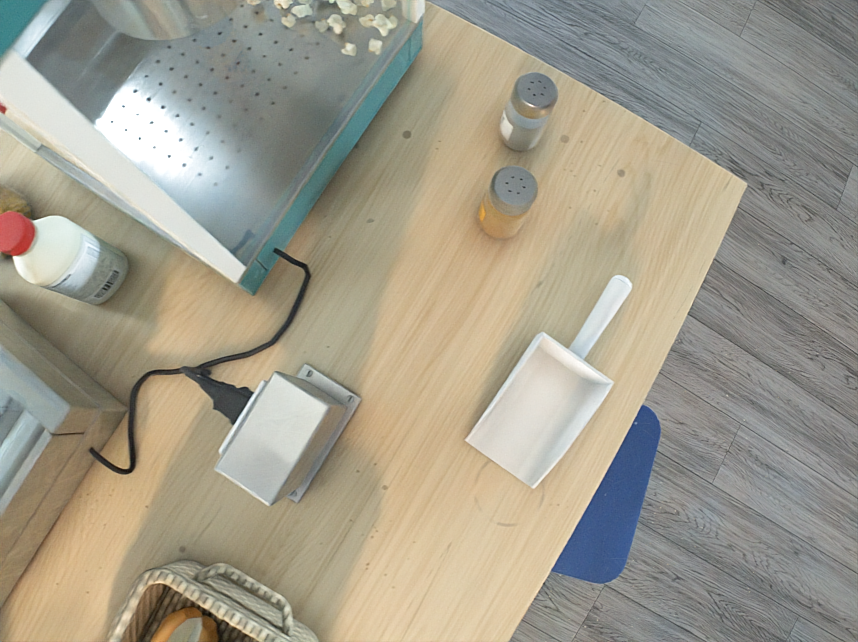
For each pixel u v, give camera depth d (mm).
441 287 621
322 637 561
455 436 595
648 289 622
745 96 1656
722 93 1656
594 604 1417
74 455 524
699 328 1536
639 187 641
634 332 614
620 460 845
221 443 592
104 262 566
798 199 1602
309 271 612
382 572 572
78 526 576
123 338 610
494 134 650
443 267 624
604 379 552
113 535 575
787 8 1716
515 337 612
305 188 569
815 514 1452
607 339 613
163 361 606
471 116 654
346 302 618
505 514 583
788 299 1552
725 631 1402
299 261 590
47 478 498
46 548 571
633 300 620
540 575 572
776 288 1557
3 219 449
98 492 582
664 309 618
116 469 552
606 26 1689
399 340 611
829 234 1585
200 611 558
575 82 662
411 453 592
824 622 1403
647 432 852
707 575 1428
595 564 820
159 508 580
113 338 610
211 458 590
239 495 584
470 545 577
